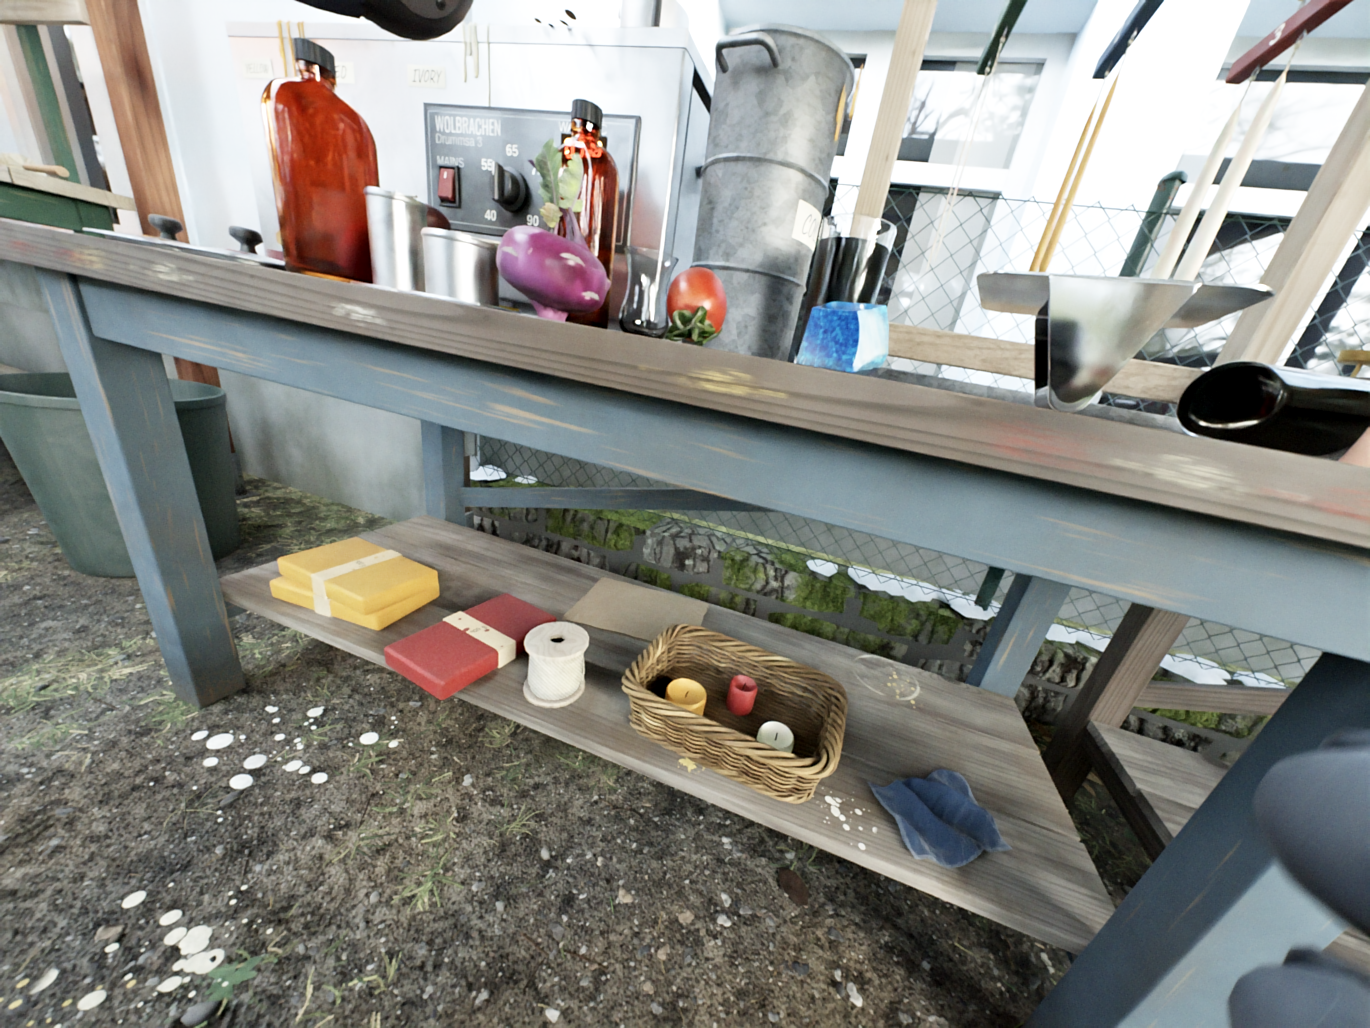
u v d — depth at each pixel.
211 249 0.479
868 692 0.809
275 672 0.871
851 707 0.764
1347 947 0.525
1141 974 0.406
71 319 0.554
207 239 1.418
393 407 0.455
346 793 0.685
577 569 1.043
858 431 0.294
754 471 0.364
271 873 0.578
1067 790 0.906
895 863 0.526
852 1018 0.543
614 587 0.986
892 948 0.618
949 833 0.557
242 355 0.495
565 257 0.382
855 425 0.293
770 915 0.630
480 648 0.694
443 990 0.506
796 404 0.300
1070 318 0.309
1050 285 0.311
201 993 0.473
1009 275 0.326
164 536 0.672
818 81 0.439
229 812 0.634
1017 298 0.387
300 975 0.497
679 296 0.388
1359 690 0.310
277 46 0.617
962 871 0.531
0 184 1.033
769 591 1.226
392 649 0.660
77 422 0.900
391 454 1.457
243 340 0.488
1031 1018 0.519
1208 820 0.385
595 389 0.384
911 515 0.339
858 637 1.192
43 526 1.176
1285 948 0.349
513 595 0.901
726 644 0.740
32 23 1.111
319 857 0.603
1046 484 0.307
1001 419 0.268
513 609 0.801
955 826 0.581
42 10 1.076
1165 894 0.404
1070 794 0.907
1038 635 0.824
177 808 0.628
